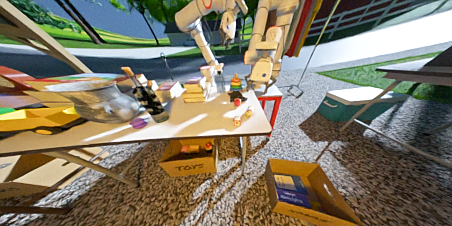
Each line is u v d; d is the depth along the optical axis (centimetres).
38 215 98.3
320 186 81.2
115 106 49.3
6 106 74.6
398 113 156.3
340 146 119.1
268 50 45.5
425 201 89.1
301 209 64.6
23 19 178.4
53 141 49.5
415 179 98.4
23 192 108.2
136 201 91.9
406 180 97.5
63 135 51.9
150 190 96.4
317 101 193.4
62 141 49.0
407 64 94.7
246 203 83.1
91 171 118.4
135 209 88.5
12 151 47.3
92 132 52.1
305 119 156.5
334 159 108.0
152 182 101.3
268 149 119.1
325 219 65.9
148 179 103.9
